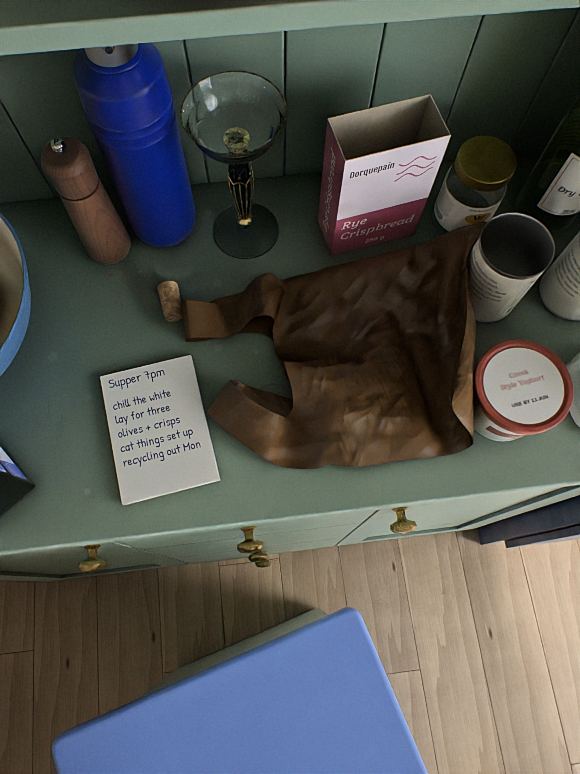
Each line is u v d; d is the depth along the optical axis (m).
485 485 0.630
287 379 0.668
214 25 0.351
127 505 0.621
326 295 0.686
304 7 0.347
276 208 0.743
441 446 0.641
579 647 1.388
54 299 0.699
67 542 0.608
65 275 0.710
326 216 0.687
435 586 1.431
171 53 0.568
